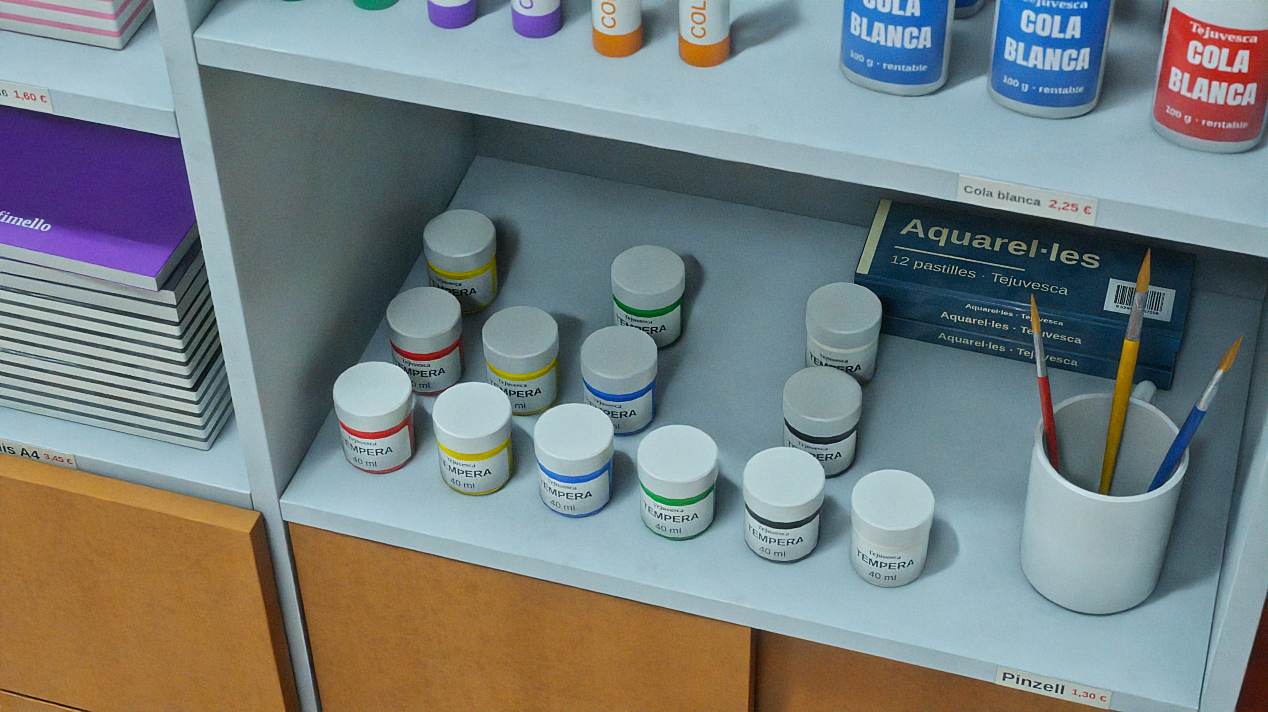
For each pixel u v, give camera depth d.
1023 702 1.264
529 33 1.070
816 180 1.464
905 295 1.373
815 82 1.043
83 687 1.476
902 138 1.012
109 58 1.150
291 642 1.404
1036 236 1.395
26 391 1.348
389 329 1.344
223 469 1.326
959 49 1.060
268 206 1.209
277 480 1.301
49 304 1.286
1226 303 1.419
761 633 1.292
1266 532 1.087
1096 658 1.215
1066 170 0.994
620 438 1.340
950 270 1.373
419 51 1.065
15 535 1.379
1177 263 1.375
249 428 1.270
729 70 1.051
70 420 1.355
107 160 1.315
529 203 1.500
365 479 1.319
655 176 1.504
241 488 1.315
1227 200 0.977
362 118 1.319
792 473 1.246
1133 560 1.204
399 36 1.074
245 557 1.322
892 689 1.291
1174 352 1.345
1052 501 1.192
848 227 1.478
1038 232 1.398
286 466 1.310
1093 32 0.987
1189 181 0.987
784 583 1.256
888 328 1.398
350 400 1.293
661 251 1.384
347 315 1.359
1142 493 1.256
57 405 1.348
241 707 1.435
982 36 1.068
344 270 1.339
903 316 1.389
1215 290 1.427
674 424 1.348
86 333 1.294
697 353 1.392
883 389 1.367
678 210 1.493
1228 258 1.407
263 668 1.396
